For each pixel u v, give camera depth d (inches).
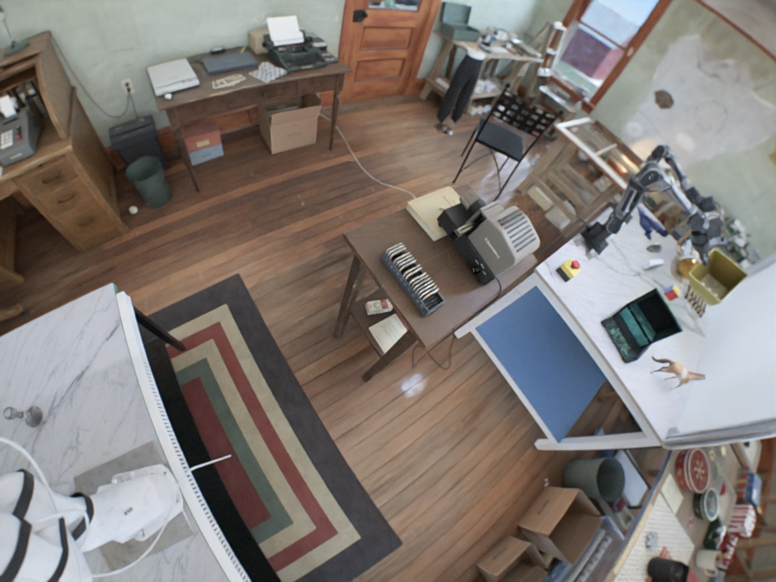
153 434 26.09
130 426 25.84
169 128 79.48
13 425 21.65
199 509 23.62
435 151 107.49
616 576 24.15
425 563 44.50
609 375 37.69
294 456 51.27
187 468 26.36
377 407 59.13
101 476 22.19
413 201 36.59
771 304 32.32
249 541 36.03
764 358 26.68
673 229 92.36
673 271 51.93
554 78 131.31
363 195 88.46
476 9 102.83
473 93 116.87
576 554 39.95
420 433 57.78
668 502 29.84
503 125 131.76
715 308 48.15
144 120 67.61
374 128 107.90
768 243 77.02
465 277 33.54
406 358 65.68
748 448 36.95
